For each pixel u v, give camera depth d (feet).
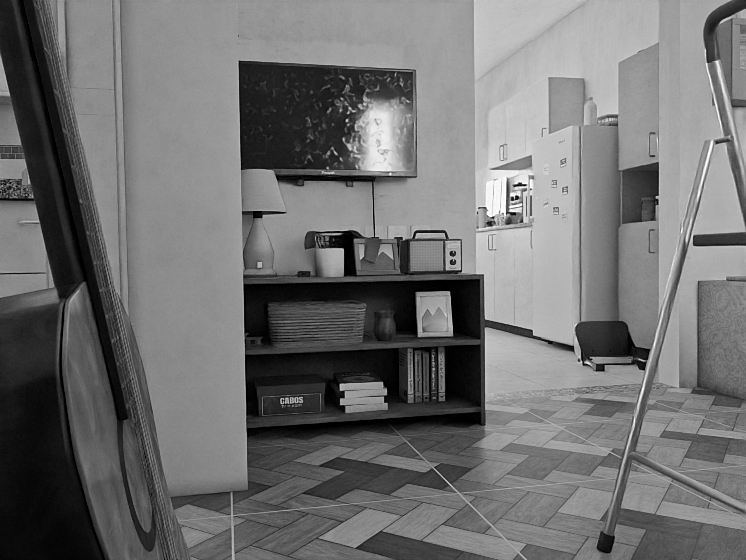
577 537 4.772
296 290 8.697
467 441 7.312
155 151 5.582
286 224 8.668
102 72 5.091
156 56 5.559
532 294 16.011
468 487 5.845
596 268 13.688
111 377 1.468
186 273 5.672
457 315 8.711
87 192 1.564
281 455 6.887
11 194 6.532
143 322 5.606
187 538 4.852
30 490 1.103
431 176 9.089
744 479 5.950
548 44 18.572
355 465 6.516
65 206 1.444
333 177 8.720
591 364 11.819
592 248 13.652
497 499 5.545
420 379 8.265
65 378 1.144
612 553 4.508
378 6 8.845
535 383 10.611
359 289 8.885
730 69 9.653
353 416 7.623
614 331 12.609
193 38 5.621
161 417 5.665
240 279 5.775
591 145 13.569
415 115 8.680
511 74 20.979
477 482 5.972
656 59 12.024
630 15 14.837
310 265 8.757
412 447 7.110
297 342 7.664
